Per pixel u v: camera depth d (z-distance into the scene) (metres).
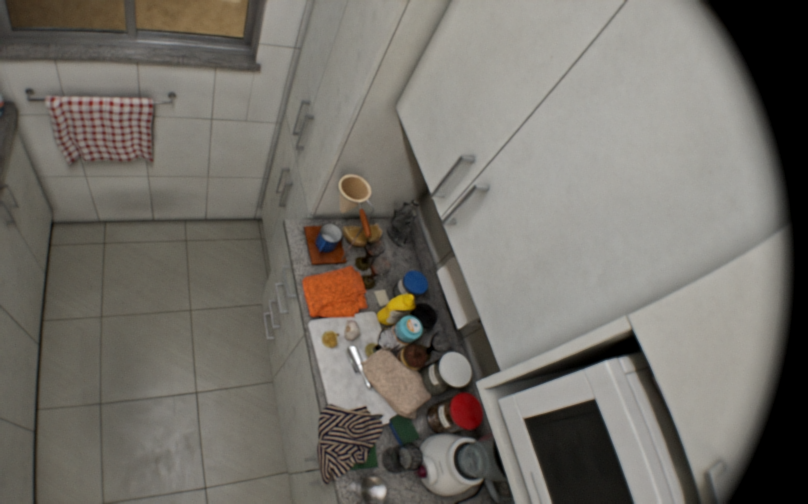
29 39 1.338
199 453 1.869
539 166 0.709
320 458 1.207
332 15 1.264
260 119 1.885
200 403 1.979
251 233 2.541
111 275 2.163
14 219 1.485
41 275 1.885
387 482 1.200
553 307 0.697
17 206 1.532
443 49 0.940
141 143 1.797
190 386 2.005
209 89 1.679
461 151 0.908
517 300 0.777
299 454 1.611
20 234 1.629
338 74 1.246
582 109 0.616
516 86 0.742
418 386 1.306
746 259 0.363
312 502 1.474
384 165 1.408
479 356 1.368
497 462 0.928
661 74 0.489
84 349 1.943
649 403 0.526
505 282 0.805
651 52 0.497
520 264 0.765
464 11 0.857
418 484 1.221
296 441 1.644
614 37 0.547
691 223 0.474
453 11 0.892
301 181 1.668
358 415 1.243
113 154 1.784
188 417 1.933
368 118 1.195
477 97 0.846
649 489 0.472
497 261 0.823
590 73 0.594
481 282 0.871
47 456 1.674
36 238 1.834
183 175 2.110
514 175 0.766
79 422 1.782
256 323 2.262
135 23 1.406
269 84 1.722
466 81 0.874
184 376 2.020
